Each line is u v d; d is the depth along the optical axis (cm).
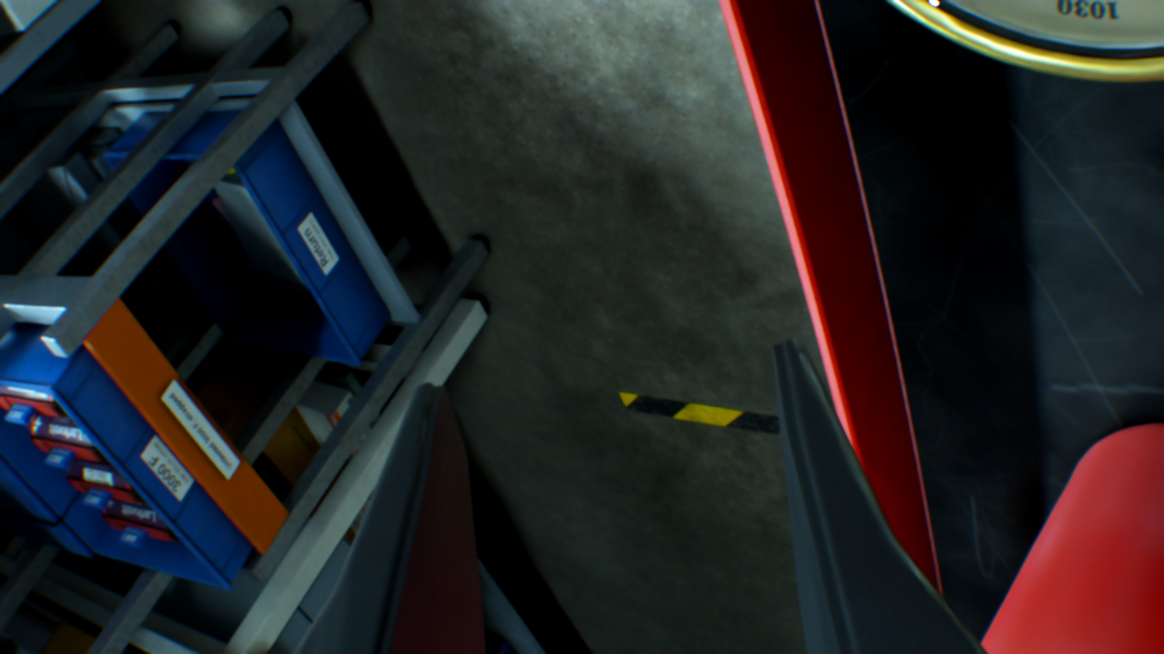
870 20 27.0
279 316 186.3
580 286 184.8
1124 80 21.5
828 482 10.2
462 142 171.3
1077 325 31.0
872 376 33.6
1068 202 28.1
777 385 11.9
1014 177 28.4
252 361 215.4
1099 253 28.8
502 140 166.9
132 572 186.3
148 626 169.7
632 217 166.6
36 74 190.4
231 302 186.3
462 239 190.0
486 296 199.3
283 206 154.7
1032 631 28.4
